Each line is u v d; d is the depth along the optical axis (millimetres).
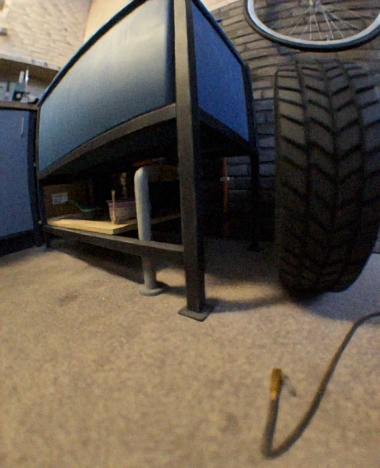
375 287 373
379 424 93
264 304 398
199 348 286
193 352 277
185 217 337
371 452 70
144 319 367
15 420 110
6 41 674
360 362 187
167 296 458
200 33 321
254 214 736
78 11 1034
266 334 303
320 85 176
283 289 451
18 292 426
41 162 713
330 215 214
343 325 279
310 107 185
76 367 225
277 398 175
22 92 807
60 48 1102
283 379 195
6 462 62
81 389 187
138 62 308
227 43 451
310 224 229
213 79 400
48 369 207
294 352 248
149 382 216
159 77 293
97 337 302
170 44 264
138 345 292
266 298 421
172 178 494
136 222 600
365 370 170
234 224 944
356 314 297
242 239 942
